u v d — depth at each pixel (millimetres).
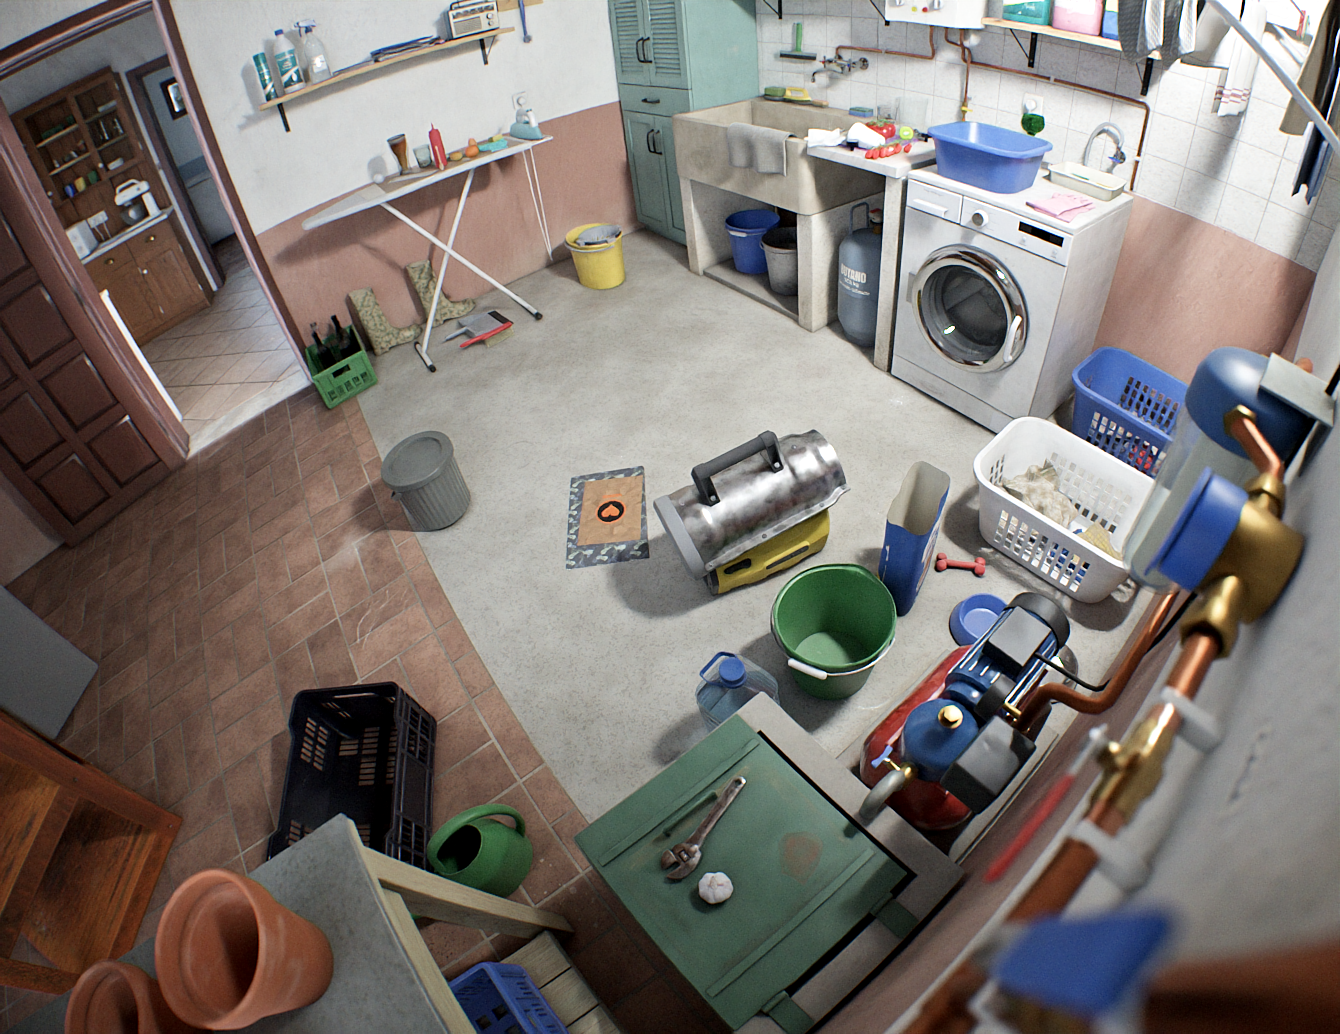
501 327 2731
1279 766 170
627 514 1930
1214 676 360
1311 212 1358
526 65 2582
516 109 2680
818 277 2502
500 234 3028
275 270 2220
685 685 1503
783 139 2111
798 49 2492
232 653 1487
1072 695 639
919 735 919
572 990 821
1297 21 1086
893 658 1544
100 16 1084
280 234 2158
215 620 1573
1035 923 104
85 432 1699
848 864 821
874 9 2123
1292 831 130
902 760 970
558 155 3008
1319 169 919
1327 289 931
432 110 2388
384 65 1932
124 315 3074
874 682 1496
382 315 2679
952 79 2082
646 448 2158
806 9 2352
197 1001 264
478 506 1969
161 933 280
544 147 2924
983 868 756
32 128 2036
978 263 1777
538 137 2411
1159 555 362
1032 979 78
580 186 3212
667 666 1543
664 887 796
